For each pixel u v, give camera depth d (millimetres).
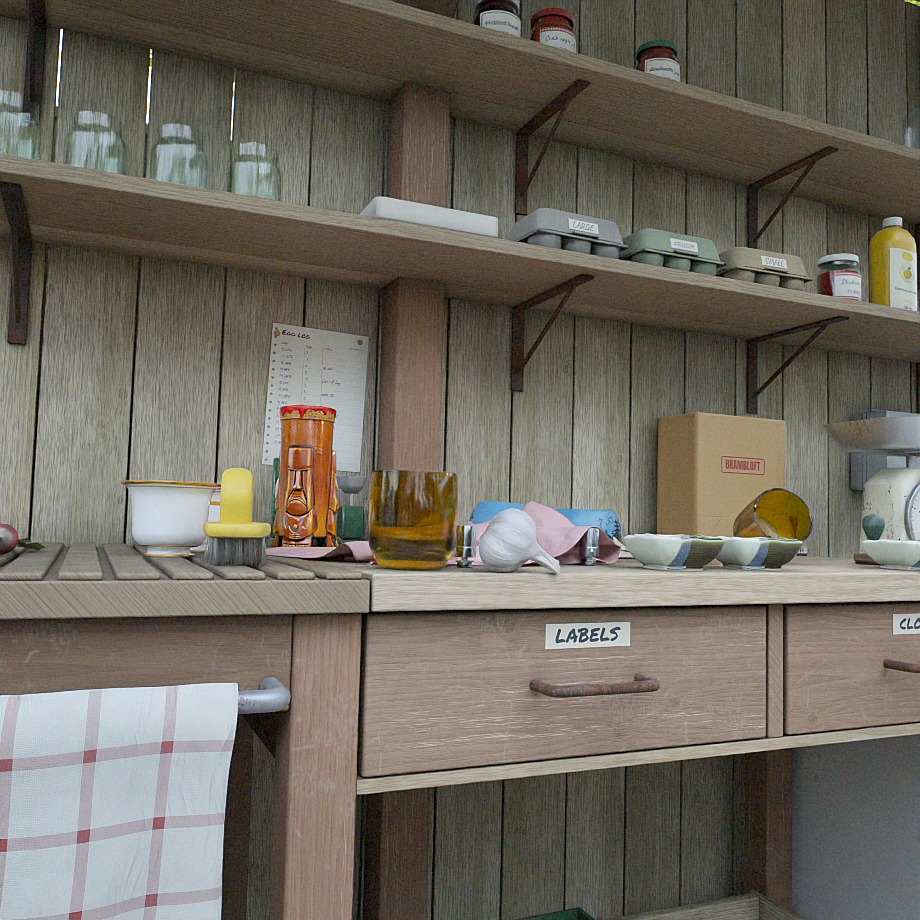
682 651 823
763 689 860
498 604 728
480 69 1248
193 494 848
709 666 835
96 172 945
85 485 1154
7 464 1117
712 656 837
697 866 1519
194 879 573
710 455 1415
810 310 1398
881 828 1301
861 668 915
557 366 1458
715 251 1331
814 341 1627
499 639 746
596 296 1347
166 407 1201
